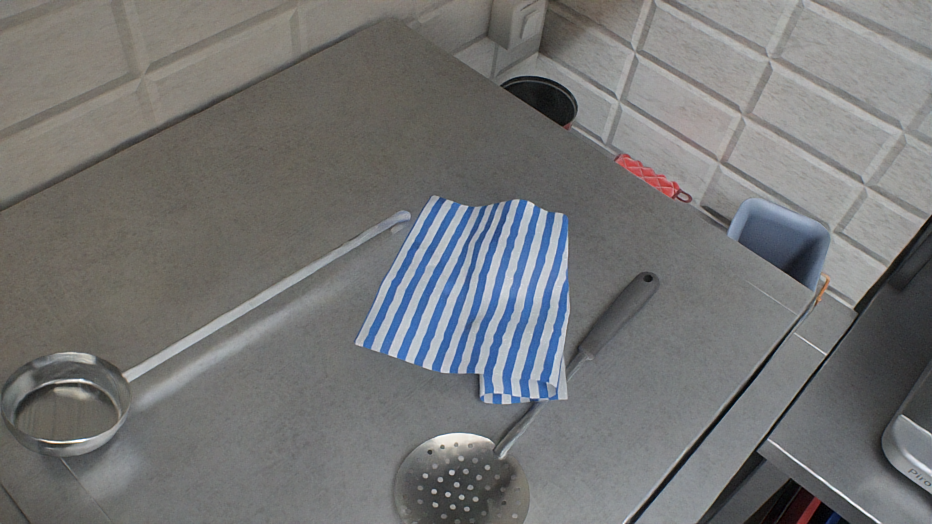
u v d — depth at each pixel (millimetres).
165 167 800
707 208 1310
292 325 694
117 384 630
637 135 1330
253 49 882
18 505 576
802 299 767
